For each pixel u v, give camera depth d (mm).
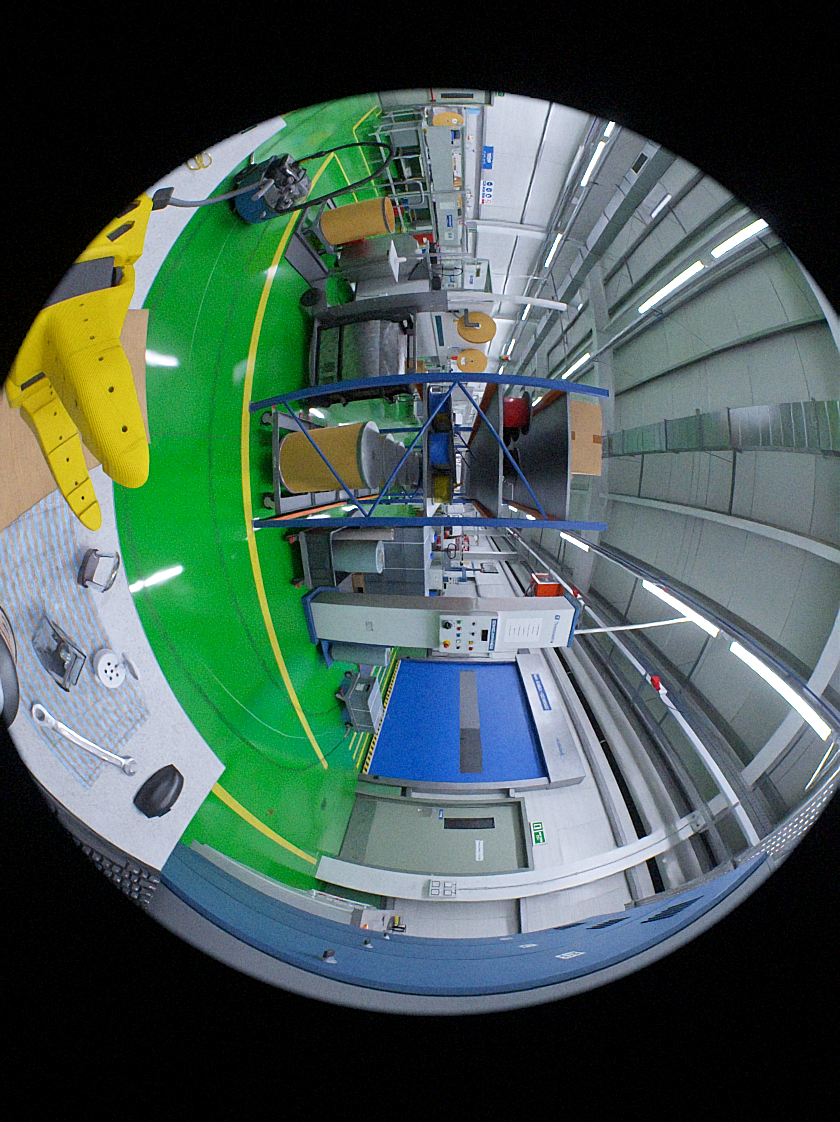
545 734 3250
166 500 725
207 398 839
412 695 4439
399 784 2603
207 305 575
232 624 1156
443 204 2065
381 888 1037
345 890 1056
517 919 723
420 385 1194
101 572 140
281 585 1665
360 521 1313
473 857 1663
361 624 1976
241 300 770
